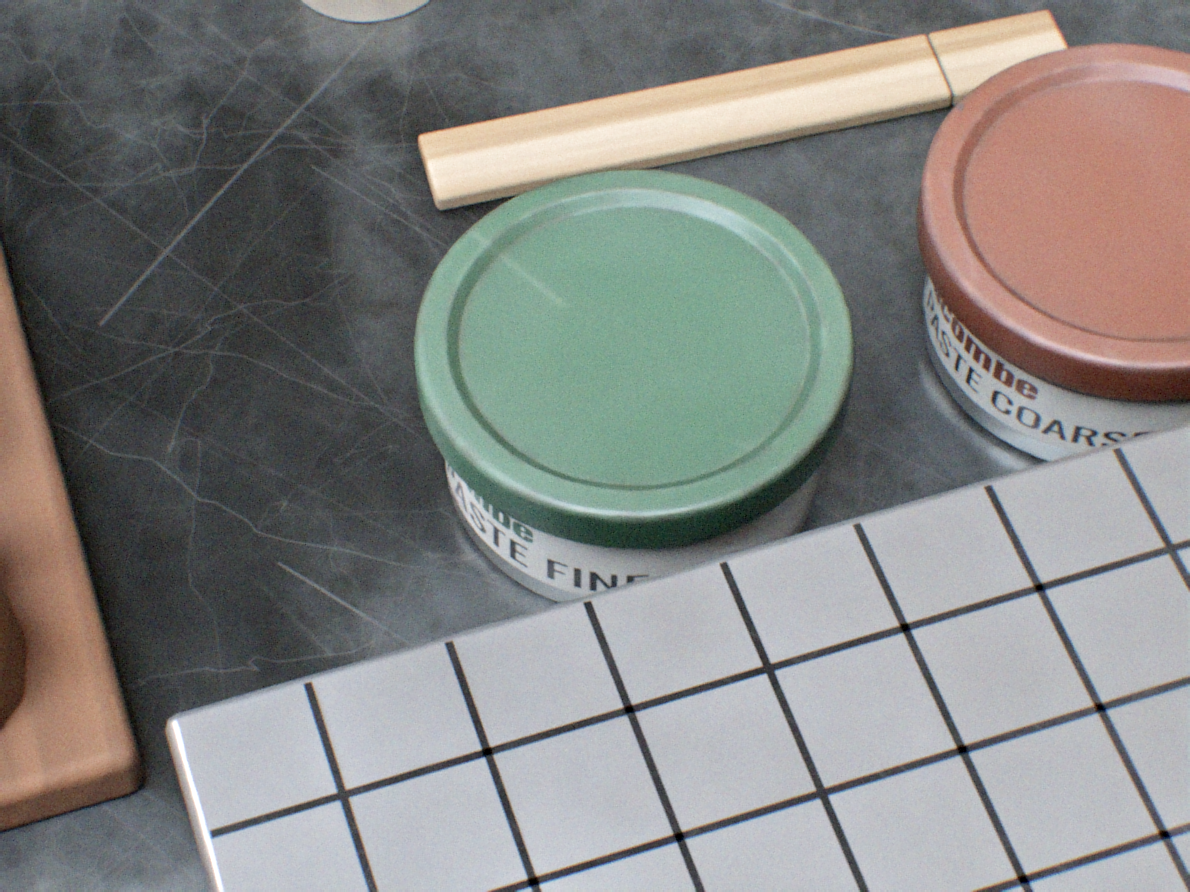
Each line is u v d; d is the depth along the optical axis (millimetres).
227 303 461
